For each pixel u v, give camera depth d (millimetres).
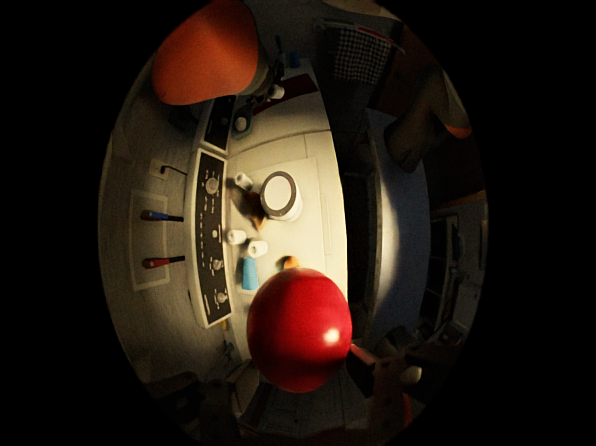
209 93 75
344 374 728
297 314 53
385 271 375
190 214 350
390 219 379
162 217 257
